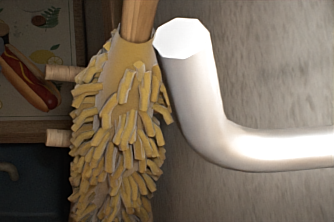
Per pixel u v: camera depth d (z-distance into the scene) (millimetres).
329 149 94
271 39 239
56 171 1383
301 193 212
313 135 94
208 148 88
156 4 298
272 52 238
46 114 1005
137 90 331
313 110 202
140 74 321
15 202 1323
